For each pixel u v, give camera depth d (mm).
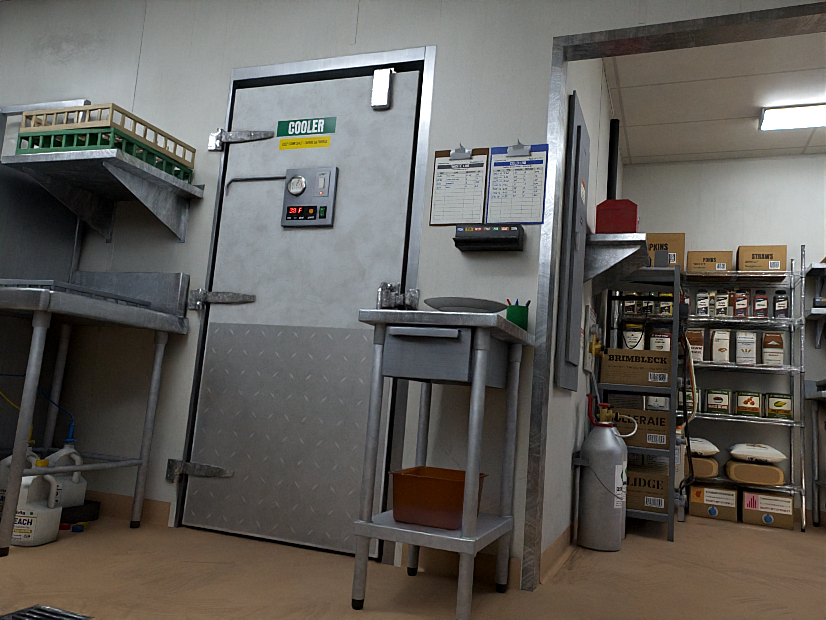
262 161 3074
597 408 3682
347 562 2560
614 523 3185
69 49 3627
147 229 3252
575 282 2888
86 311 2524
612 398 4571
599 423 3299
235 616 1879
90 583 2082
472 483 1943
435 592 2260
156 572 2244
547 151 2595
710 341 4802
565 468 3046
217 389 2968
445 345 2023
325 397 2774
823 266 4701
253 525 2801
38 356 2402
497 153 2670
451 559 2488
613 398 4569
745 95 4288
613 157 4441
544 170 2586
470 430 1971
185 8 3381
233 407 2924
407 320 2049
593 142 3672
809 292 4973
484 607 2142
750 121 4645
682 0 2509
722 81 4134
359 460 2678
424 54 2860
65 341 3165
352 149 2915
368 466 2064
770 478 4402
